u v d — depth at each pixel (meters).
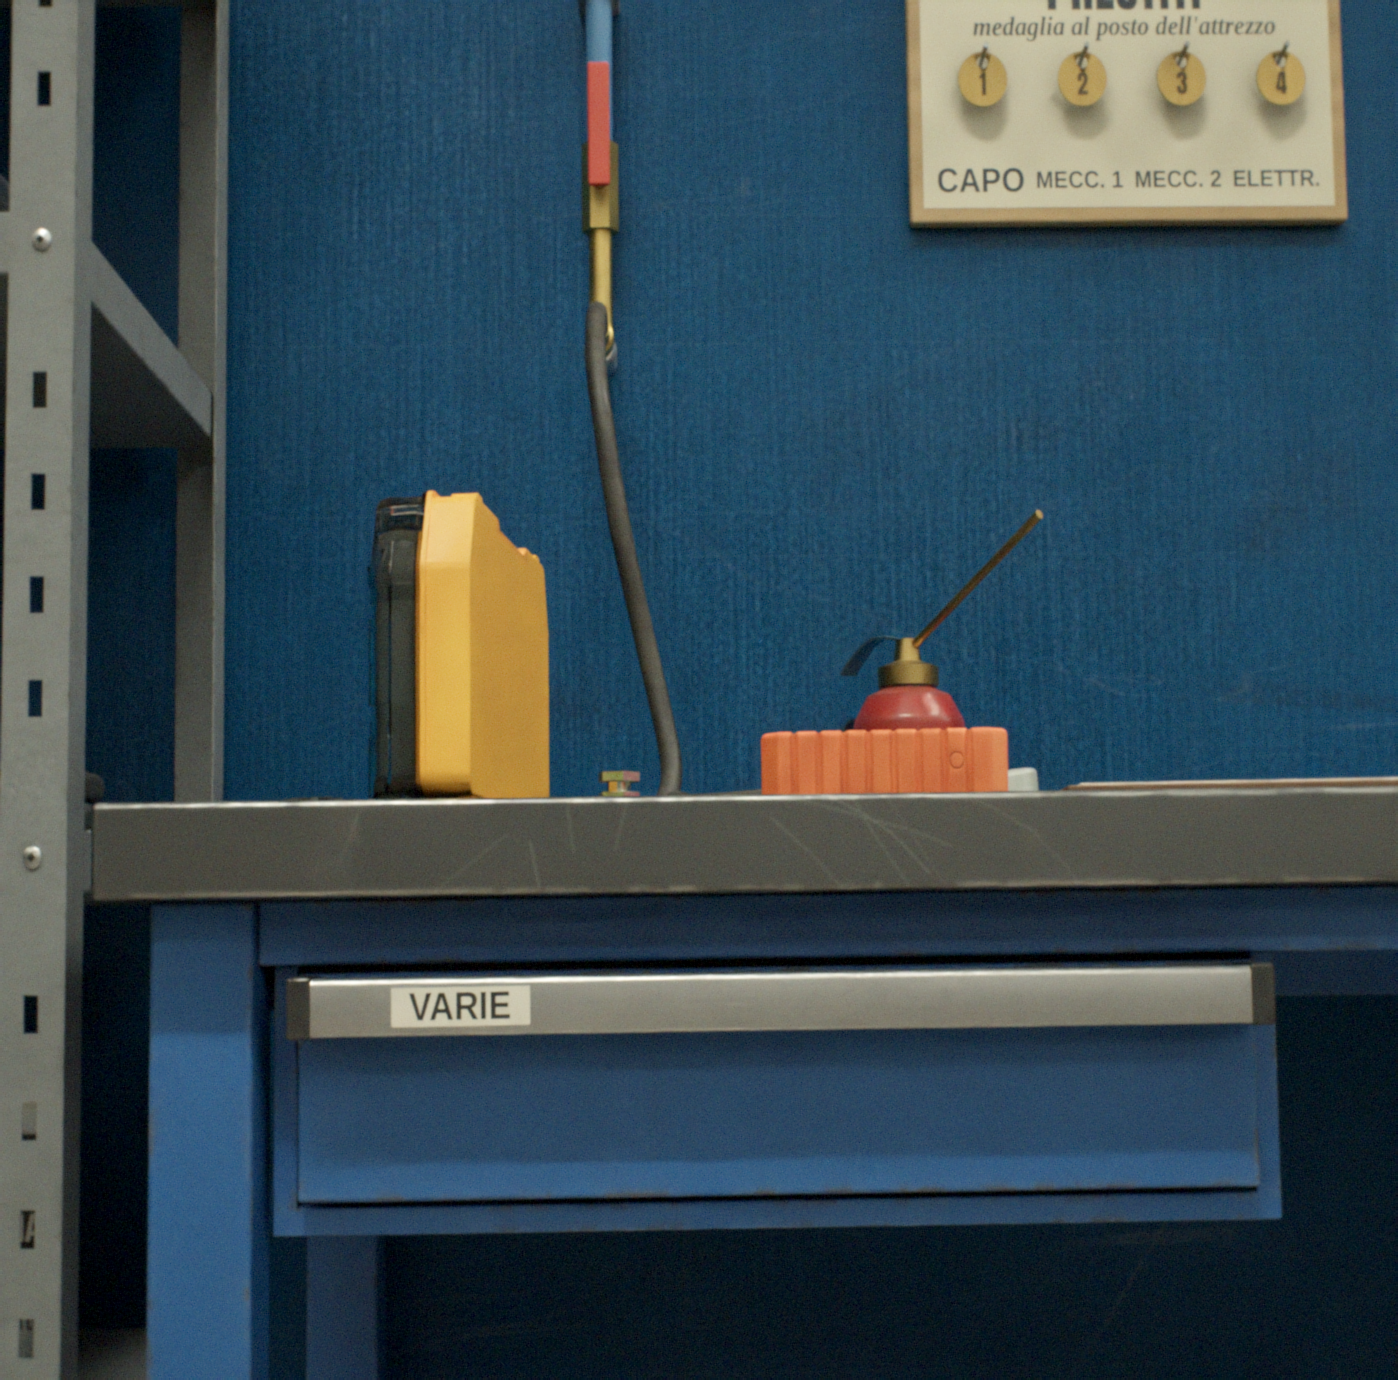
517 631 1.121
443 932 1.019
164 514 1.591
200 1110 0.999
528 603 1.157
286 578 1.589
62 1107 1.121
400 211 1.615
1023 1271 1.559
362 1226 1.025
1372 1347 1.560
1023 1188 1.020
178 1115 0.999
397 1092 1.017
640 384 1.608
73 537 1.152
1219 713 1.596
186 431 1.520
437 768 0.989
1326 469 1.614
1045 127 1.616
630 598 1.353
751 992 0.991
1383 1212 1.568
